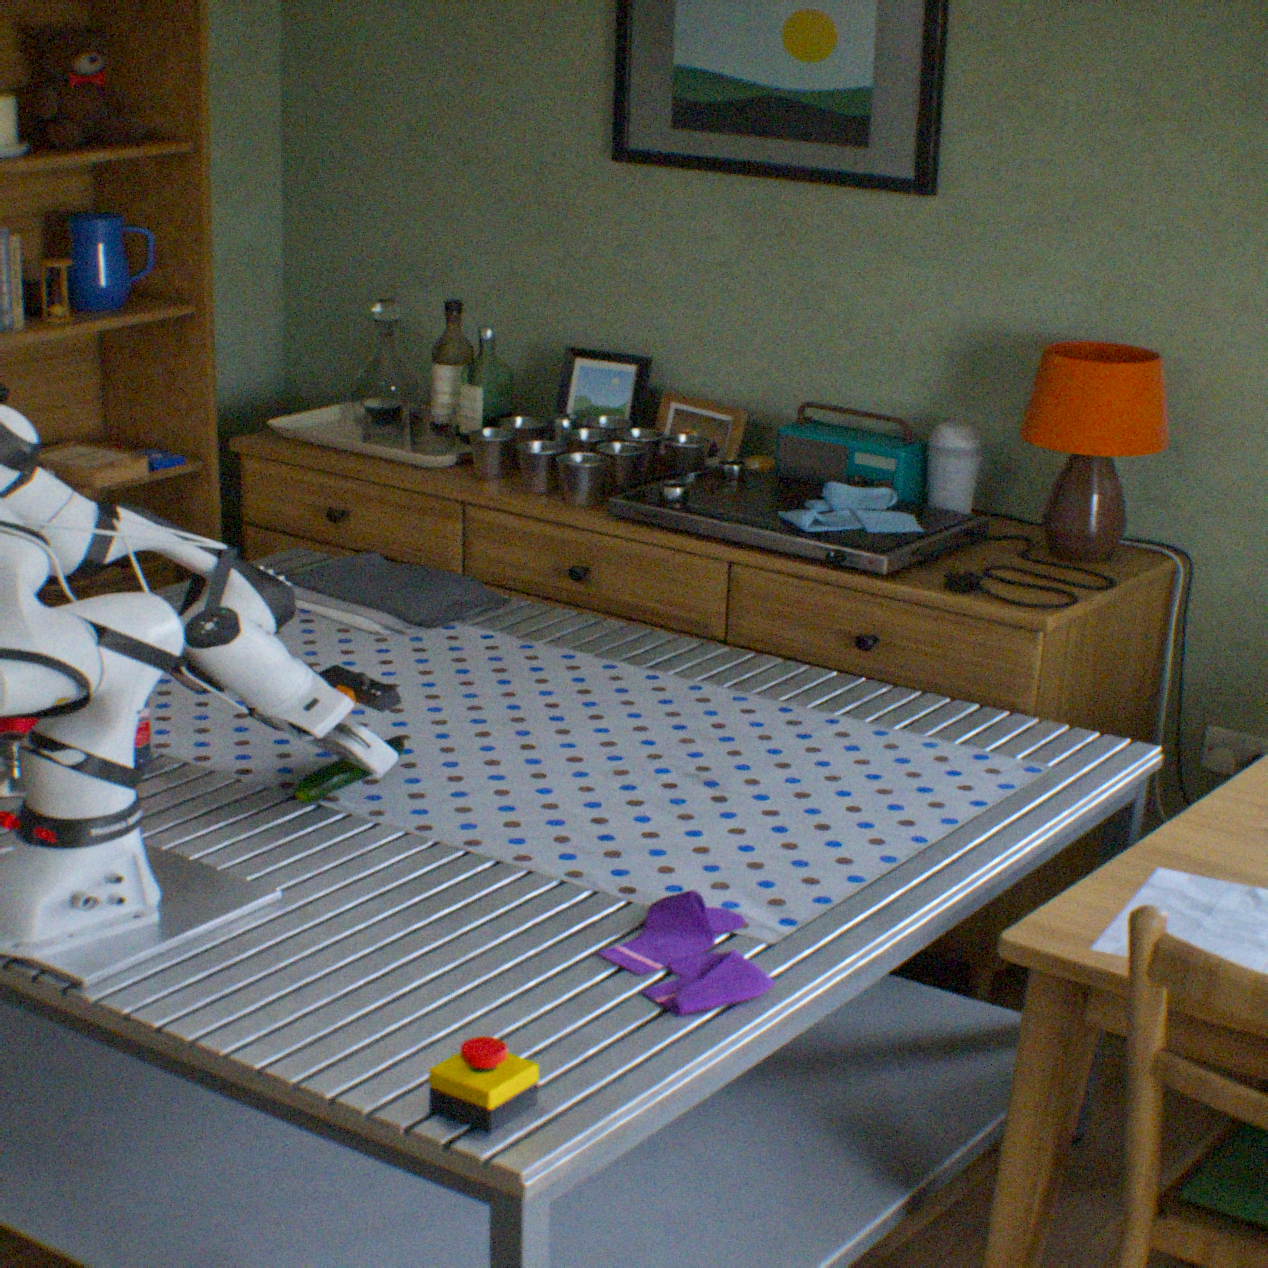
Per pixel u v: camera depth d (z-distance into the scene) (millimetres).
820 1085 2876
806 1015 2244
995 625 3189
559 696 2993
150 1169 2633
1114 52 3247
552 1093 2003
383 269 4284
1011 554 3425
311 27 4189
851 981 2283
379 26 4087
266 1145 2699
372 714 2914
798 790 2701
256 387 4491
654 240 3878
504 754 2792
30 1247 2790
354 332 4386
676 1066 2056
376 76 4132
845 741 2860
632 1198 2609
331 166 4277
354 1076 2022
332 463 3880
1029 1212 2428
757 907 2387
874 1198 2616
